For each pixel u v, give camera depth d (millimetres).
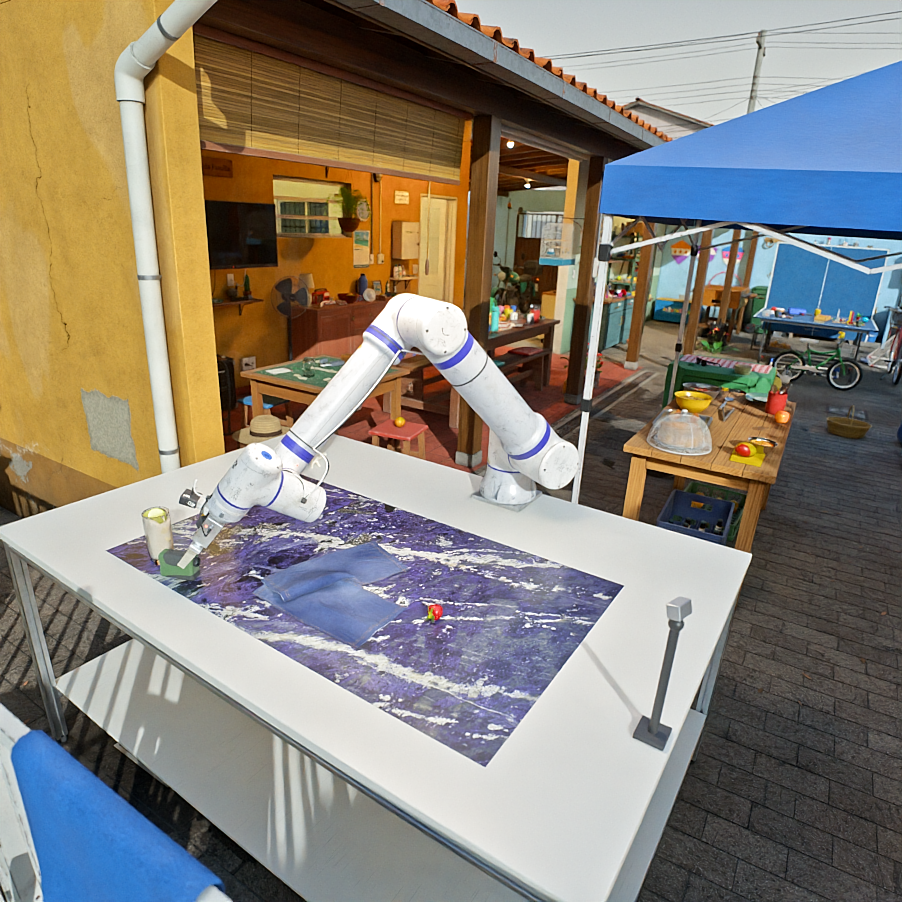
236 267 5472
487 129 3907
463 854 980
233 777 1731
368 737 1137
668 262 13085
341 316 6718
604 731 1174
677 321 12911
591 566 1760
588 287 6109
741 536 2924
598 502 4201
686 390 3871
